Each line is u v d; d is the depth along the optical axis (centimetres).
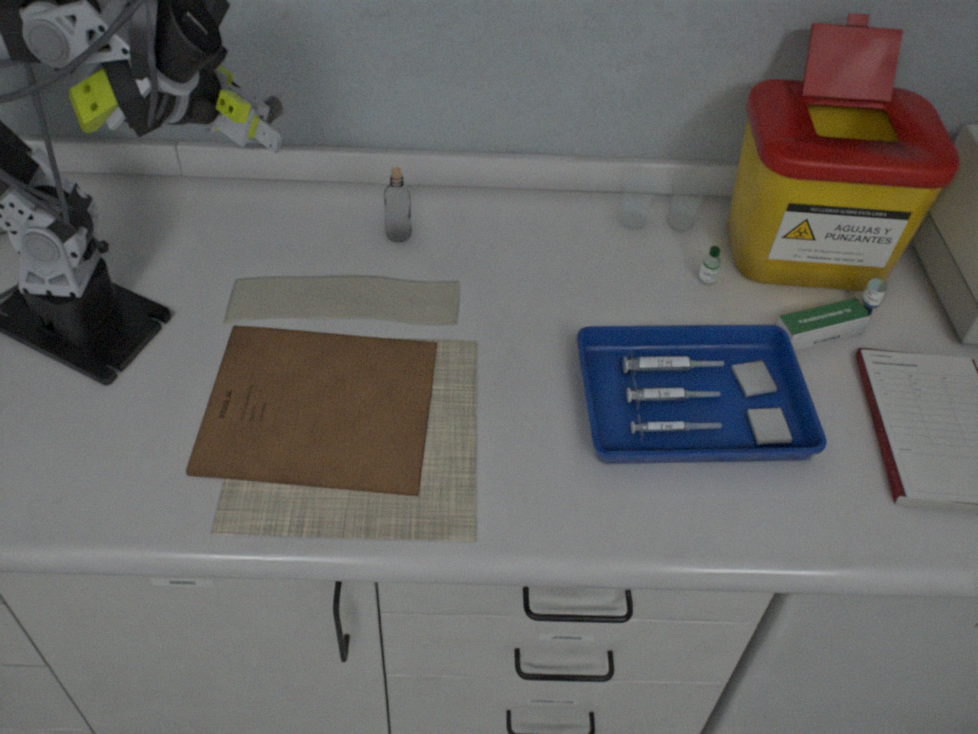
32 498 94.9
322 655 114.4
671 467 100.7
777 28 116.3
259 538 92.8
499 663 115.6
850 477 100.7
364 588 102.3
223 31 117.2
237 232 123.7
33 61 83.1
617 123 126.5
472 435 102.3
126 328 109.8
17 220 95.8
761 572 93.0
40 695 123.6
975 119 125.6
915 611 101.5
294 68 120.8
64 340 107.7
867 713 121.4
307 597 103.9
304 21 116.1
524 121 126.3
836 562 93.6
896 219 110.7
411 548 92.7
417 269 120.2
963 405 106.1
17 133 128.3
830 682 114.7
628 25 116.2
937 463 100.4
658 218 129.1
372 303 115.6
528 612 99.7
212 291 116.0
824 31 111.0
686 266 122.6
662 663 115.2
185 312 113.4
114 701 124.8
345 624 108.5
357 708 125.9
